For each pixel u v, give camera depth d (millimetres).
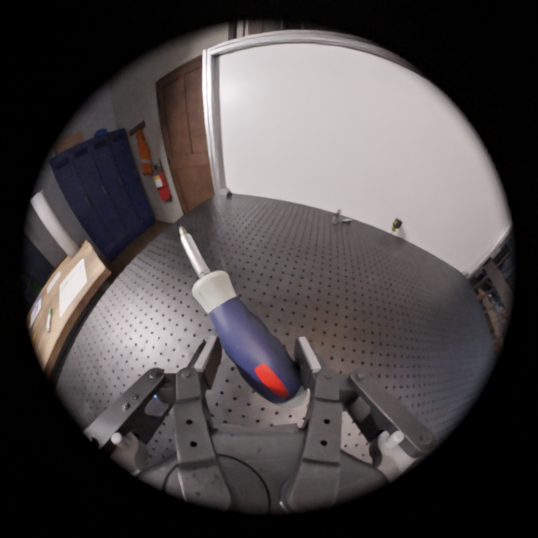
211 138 465
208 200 655
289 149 468
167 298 288
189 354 215
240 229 476
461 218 271
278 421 148
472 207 196
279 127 404
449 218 320
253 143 484
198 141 949
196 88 516
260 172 587
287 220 529
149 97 500
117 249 1457
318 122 346
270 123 398
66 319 154
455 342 175
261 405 167
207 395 170
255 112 370
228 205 607
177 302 285
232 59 168
